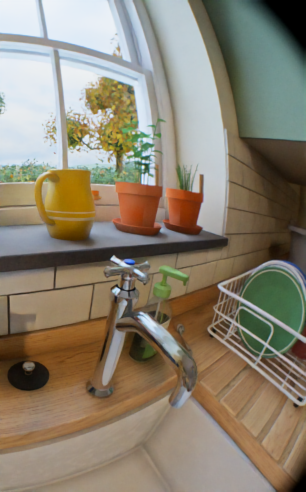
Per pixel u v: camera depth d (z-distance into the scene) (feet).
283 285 0.603
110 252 1.129
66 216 1.193
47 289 1.201
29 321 1.243
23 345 1.263
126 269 0.763
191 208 1.375
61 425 0.832
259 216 1.508
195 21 0.711
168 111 1.637
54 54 1.410
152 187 1.255
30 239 1.309
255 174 1.309
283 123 0.575
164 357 0.558
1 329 1.228
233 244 1.472
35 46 1.376
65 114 1.616
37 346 1.283
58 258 1.086
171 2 0.775
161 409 1.006
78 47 1.382
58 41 1.346
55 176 1.170
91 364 1.180
